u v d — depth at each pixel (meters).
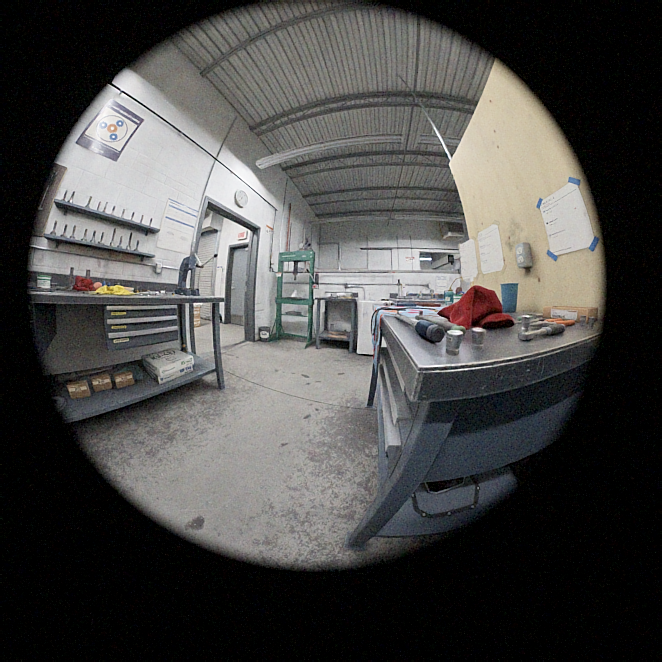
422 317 0.338
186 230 1.408
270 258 3.079
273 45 0.603
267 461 0.512
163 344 1.139
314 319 3.140
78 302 0.233
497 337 0.154
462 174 0.676
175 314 0.818
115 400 0.338
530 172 0.195
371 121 1.887
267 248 3.045
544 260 0.228
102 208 0.515
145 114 0.503
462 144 0.556
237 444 0.587
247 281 2.697
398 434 0.192
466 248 0.805
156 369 0.682
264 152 2.580
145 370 0.729
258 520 0.177
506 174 0.326
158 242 1.105
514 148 0.219
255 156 2.354
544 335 0.096
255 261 2.699
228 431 0.671
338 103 1.616
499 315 0.193
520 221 0.325
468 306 0.243
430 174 2.895
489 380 0.094
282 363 1.866
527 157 0.178
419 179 3.233
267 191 2.880
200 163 1.382
